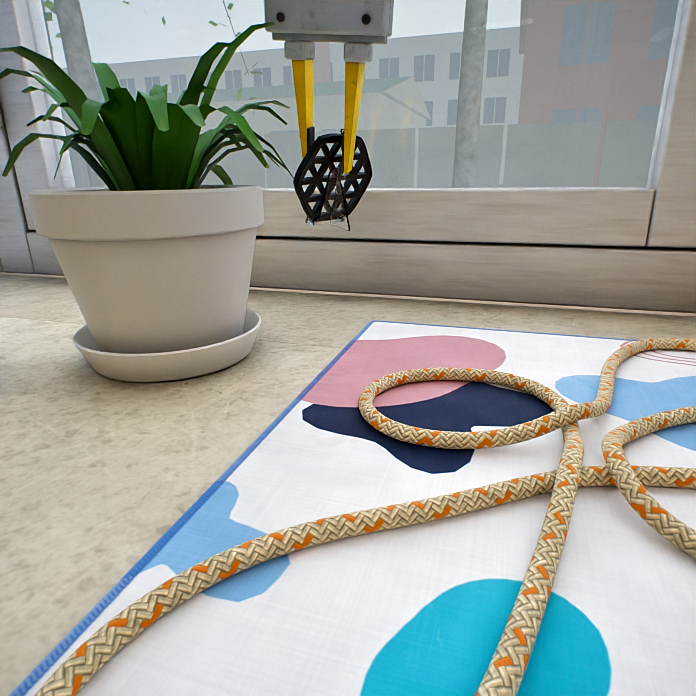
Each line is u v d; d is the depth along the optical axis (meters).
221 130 0.350
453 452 0.228
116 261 0.277
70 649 0.136
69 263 0.290
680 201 0.424
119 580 0.159
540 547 0.159
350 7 0.347
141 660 0.132
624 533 0.176
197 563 0.165
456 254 0.491
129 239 0.268
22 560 0.170
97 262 0.279
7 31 0.562
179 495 0.203
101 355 0.301
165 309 0.296
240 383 0.311
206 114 0.273
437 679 0.126
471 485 0.204
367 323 0.432
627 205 0.436
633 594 0.151
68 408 0.280
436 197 0.482
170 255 0.282
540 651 0.133
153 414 0.272
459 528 0.180
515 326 0.418
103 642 0.129
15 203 0.633
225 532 0.179
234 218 0.295
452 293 0.504
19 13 0.559
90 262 0.281
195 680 0.127
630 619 0.143
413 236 0.500
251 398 0.290
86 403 0.286
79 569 0.166
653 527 0.172
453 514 0.183
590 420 0.256
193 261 0.290
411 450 0.230
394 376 0.295
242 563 0.158
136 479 0.214
